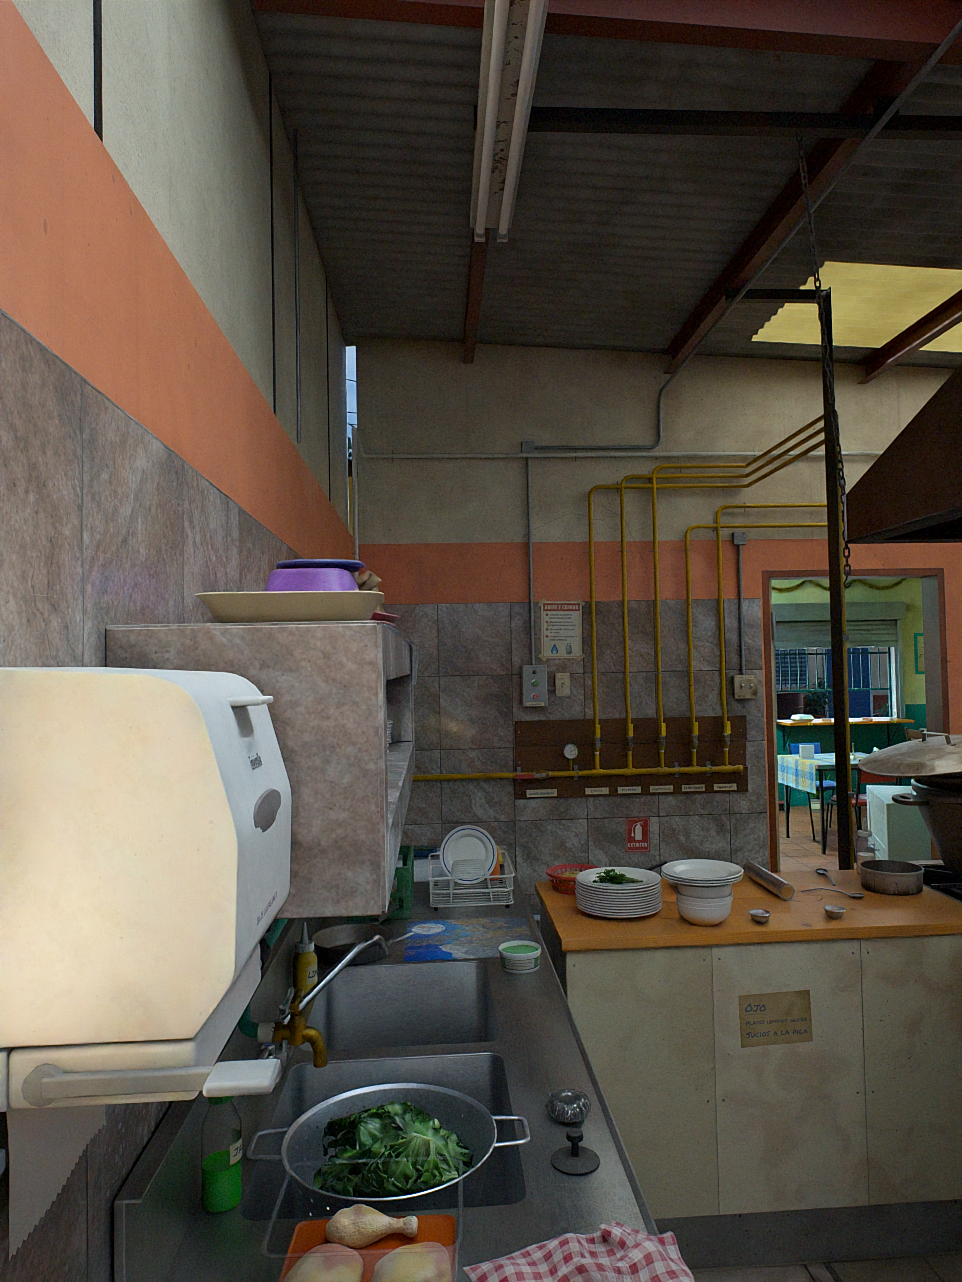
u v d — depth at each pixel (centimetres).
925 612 450.0
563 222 312.5
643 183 284.9
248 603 108.3
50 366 81.8
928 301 369.4
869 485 205.7
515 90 199.6
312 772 94.8
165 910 66.1
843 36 188.3
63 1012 65.4
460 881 281.0
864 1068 235.3
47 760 65.9
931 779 282.3
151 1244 100.2
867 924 236.9
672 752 425.4
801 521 434.8
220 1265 106.5
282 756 94.6
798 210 277.5
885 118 213.4
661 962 232.3
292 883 94.3
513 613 423.5
